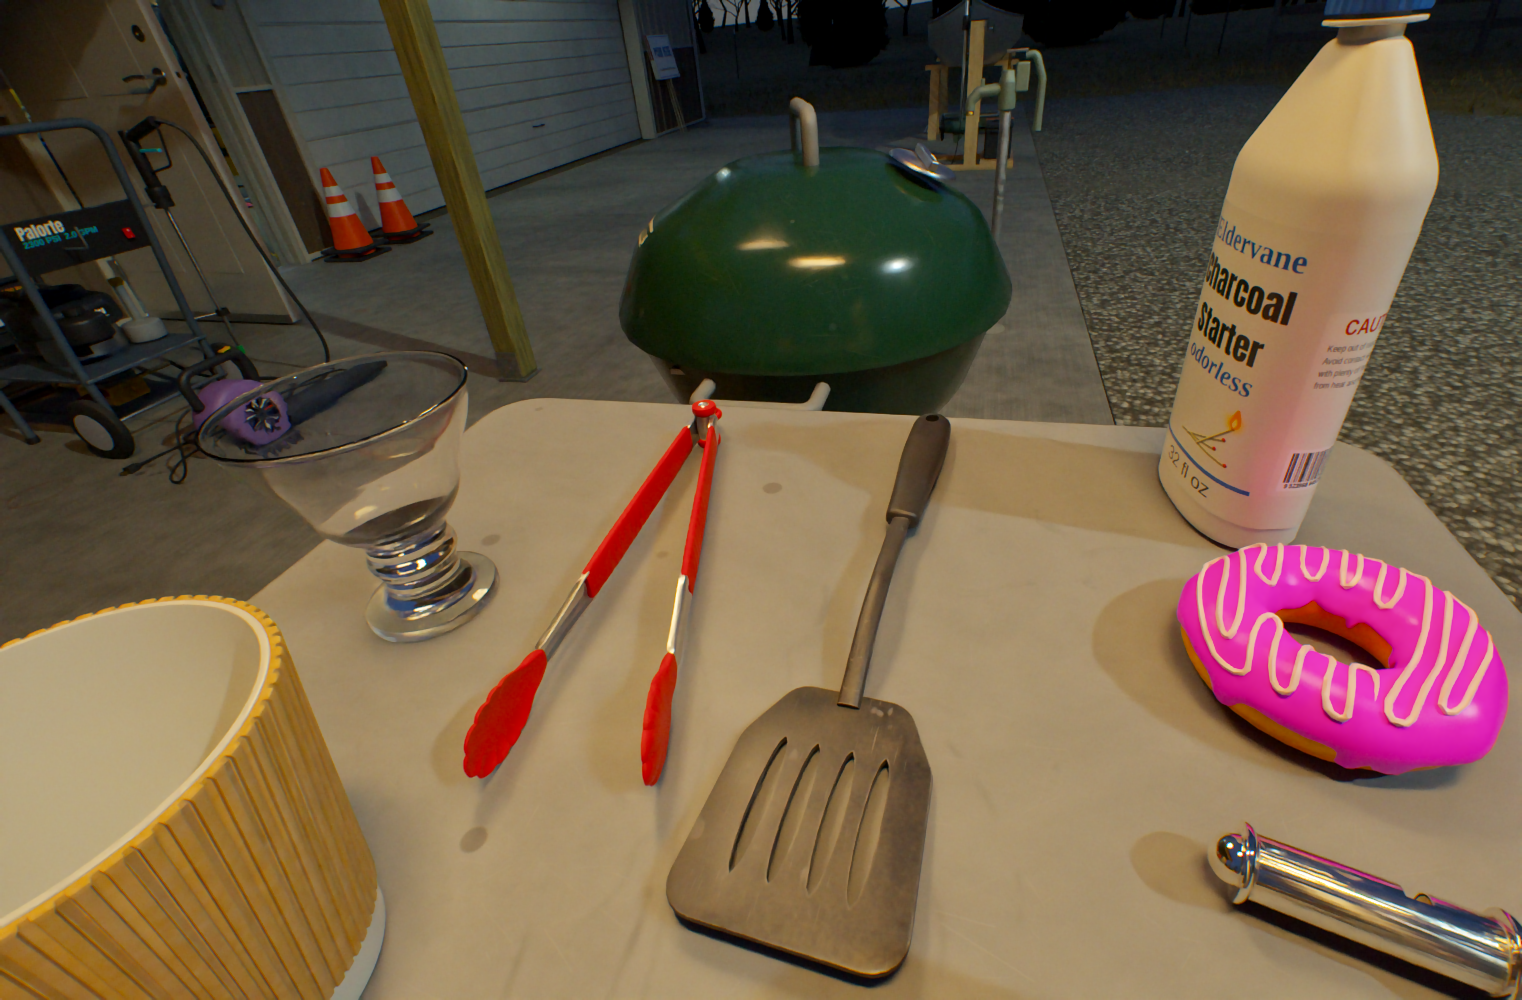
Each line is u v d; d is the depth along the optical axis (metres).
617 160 7.005
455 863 0.237
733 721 0.278
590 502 0.419
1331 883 0.192
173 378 2.699
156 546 1.724
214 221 2.948
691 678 0.298
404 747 0.278
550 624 0.303
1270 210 0.280
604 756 0.268
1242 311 0.302
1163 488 0.391
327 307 3.363
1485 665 0.232
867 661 0.285
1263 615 0.257
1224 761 0.249
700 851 0.225
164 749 0.207
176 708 0.204
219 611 0.188
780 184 0.711
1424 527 0.347
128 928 0.135
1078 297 2.839
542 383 2.408
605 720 0.283
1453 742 0.221
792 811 0.244
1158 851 0.224
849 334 0.665
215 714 0.208
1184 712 0.267
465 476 0.456
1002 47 5.908
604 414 0.519
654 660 0.308
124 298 2.259
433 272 3.782
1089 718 0.268
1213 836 0.227
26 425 2.255
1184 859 0.221
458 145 2.049
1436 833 0.223
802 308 0.662
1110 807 0.237
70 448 2.233
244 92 3.764
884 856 0.221
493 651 0.320
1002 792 0.245
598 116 7.489
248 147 3.787
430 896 0.228
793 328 0.665
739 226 0.694
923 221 0.700
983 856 0.226
